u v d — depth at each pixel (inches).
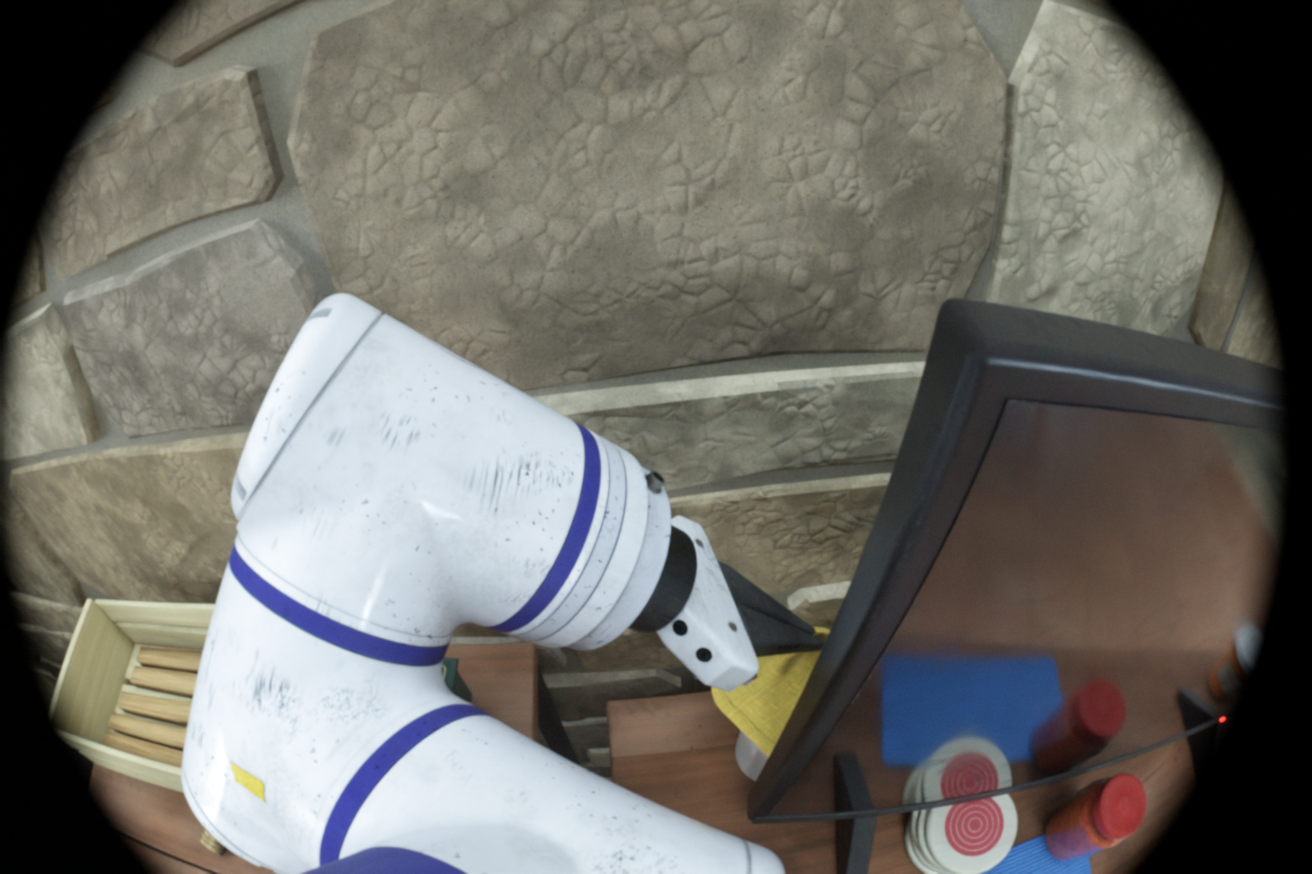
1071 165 9.56
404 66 7.75
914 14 7.51
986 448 4.98
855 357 13.54
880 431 14.54
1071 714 9.83
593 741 27.22
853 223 10.55
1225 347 13.19
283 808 5.25
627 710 21.72
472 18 7.40
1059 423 4.63
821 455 14.91
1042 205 10.39
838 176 9.86
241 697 6.00
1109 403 4.41
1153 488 5.03
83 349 9.91
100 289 9.09
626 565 8.94
